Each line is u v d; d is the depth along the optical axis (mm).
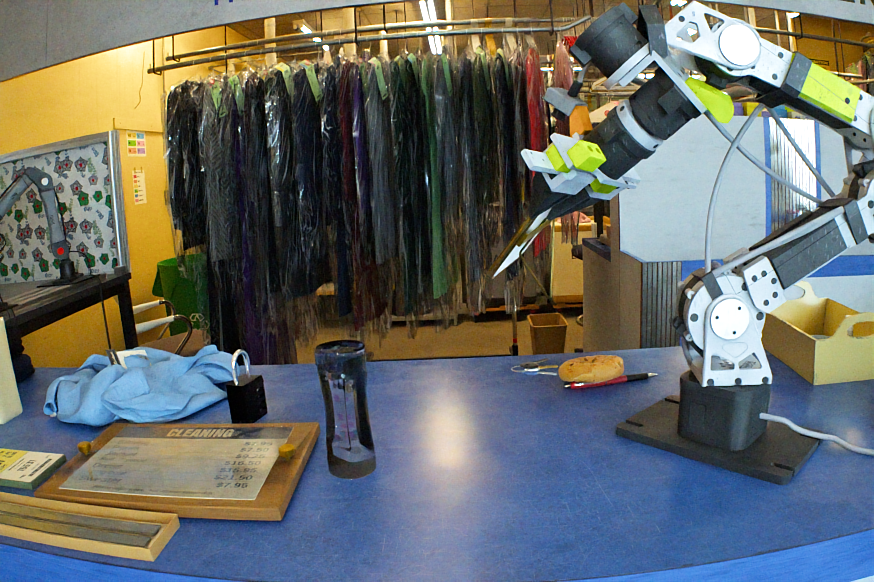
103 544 451
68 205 2308
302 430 686
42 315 1731
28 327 1647
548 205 653
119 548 450
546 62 3144
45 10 2249
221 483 559
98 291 2094
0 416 735
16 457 614
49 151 2220
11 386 767
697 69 576
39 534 455
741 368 569
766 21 5656
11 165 2269
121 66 3582
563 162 577
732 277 555
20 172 2276
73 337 3099
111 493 532
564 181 593
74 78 3038
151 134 4086
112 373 774
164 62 4159
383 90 2418
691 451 584
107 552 453
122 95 3631
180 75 4527
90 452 623
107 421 739
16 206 2308
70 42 2282
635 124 560
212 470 586
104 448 634
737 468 543
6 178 2281
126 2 2241
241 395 736
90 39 2279
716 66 522
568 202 674
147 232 4053
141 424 709
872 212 512
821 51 5255
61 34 2274
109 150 2222
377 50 7547
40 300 1732
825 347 713
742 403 558
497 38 7183
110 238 2336
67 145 2216
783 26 5772
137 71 3812
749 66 503
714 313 556
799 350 769
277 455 620
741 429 563
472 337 4545
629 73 539
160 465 595
